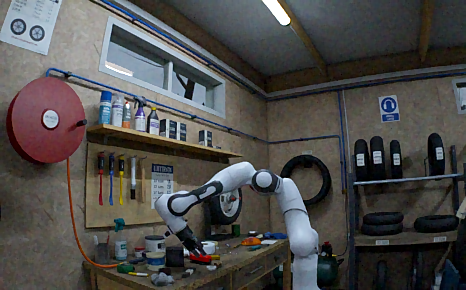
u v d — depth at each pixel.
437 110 2.515
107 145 1.519
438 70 2.503
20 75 1.060
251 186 1.352
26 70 1.089
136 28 1.767
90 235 1.345
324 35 2.567
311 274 1.121
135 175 1.662
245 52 2.959
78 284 1.216
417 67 2.669
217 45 2.683
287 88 3.474
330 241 2.945
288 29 2.490
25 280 0.963
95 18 1.466
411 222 2.523
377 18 2.186
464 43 2.318
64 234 1.209
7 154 0.992
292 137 3.357
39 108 1.003
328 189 2.944
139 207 1.659
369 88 2.945
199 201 1.192
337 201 2.976
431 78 2.574
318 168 3.142
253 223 2.976
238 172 1.257
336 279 2.833
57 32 1.240
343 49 2.827
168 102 2.009
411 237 2.108
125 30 1.684
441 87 2.506
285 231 3.234
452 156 2.350
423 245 2.410
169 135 1.802
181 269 1.275
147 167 1.756
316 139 3.200
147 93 1.832
